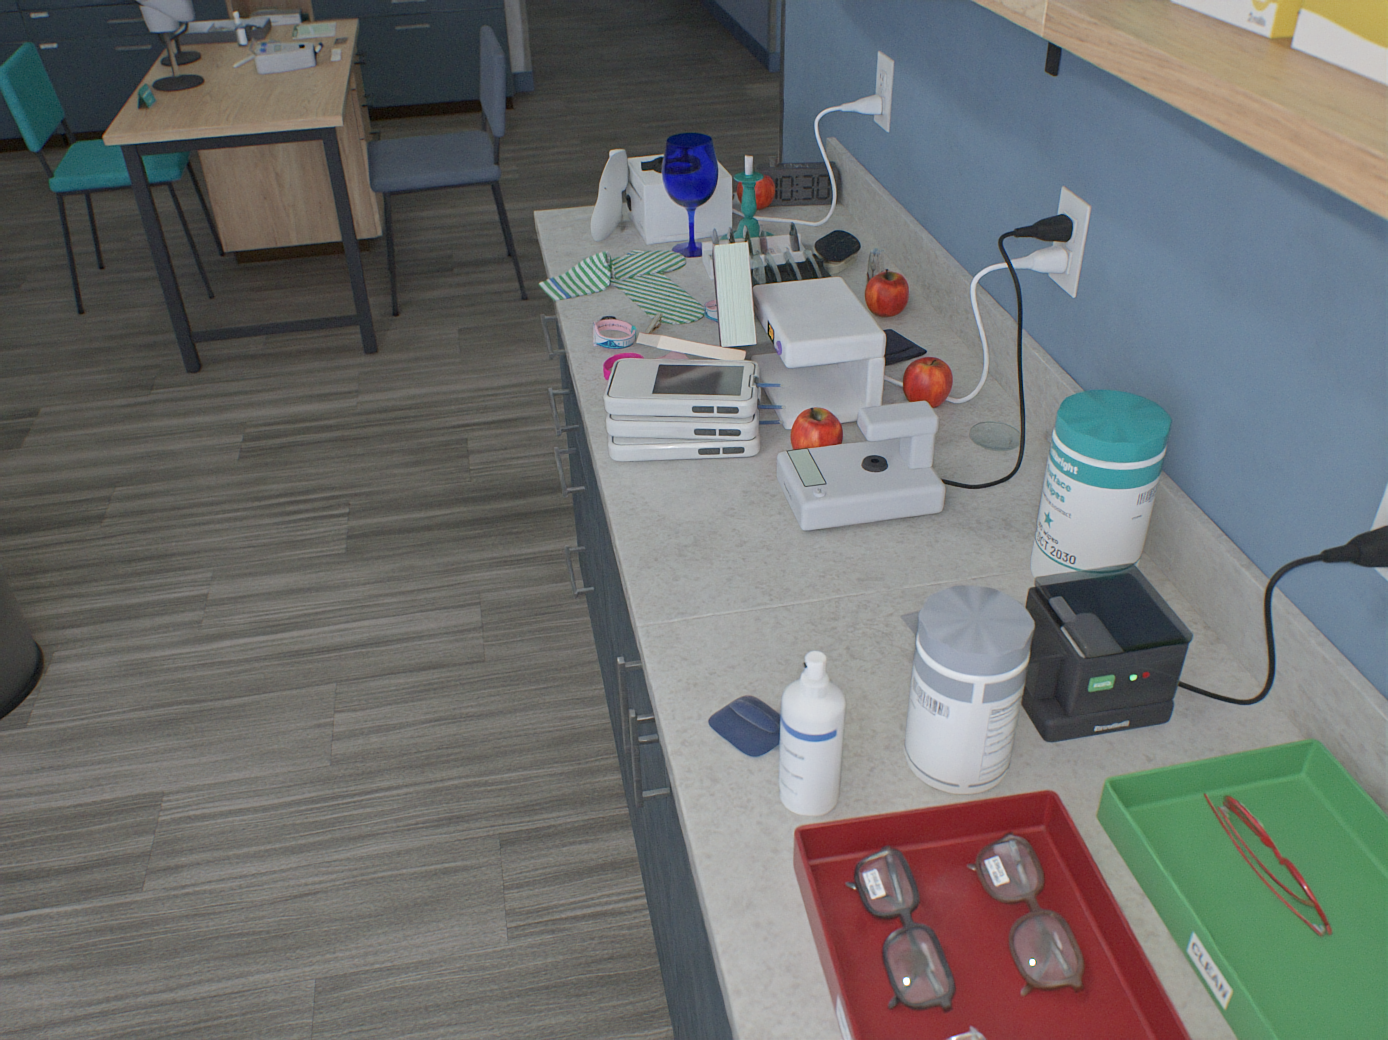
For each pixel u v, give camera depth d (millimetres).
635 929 2004
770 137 5559
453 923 2023
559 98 6202
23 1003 1914
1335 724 1023
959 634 953
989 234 1634
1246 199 1078
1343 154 644
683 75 6514
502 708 2453
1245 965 876
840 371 1621
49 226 4857
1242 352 1114
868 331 1481
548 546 2918
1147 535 1292
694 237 2085
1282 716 1091
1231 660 1156
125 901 2076
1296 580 1079
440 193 5044
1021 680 967
